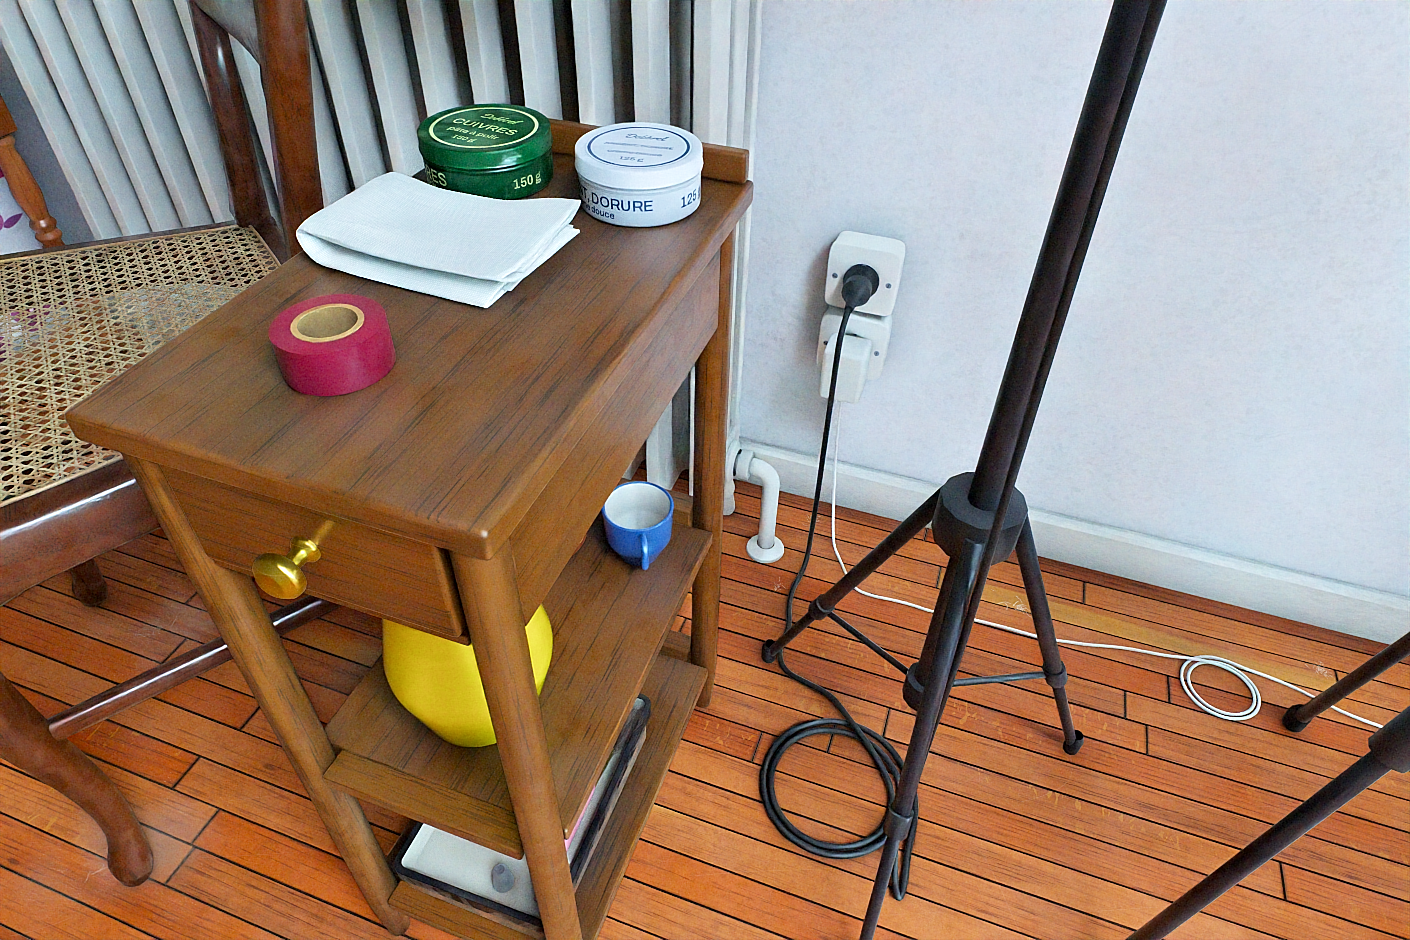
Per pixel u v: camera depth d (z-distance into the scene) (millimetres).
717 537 826
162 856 875
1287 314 908
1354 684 889
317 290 498
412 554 400
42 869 863
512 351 456
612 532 747
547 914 634
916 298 1039
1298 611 1112
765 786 935
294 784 934
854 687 1036
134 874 839
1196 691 1040
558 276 514
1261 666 1069
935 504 709
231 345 456
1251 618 1124
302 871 866
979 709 1017
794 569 1173
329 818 666
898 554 1197
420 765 633
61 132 1069
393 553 405
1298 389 952
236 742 969
